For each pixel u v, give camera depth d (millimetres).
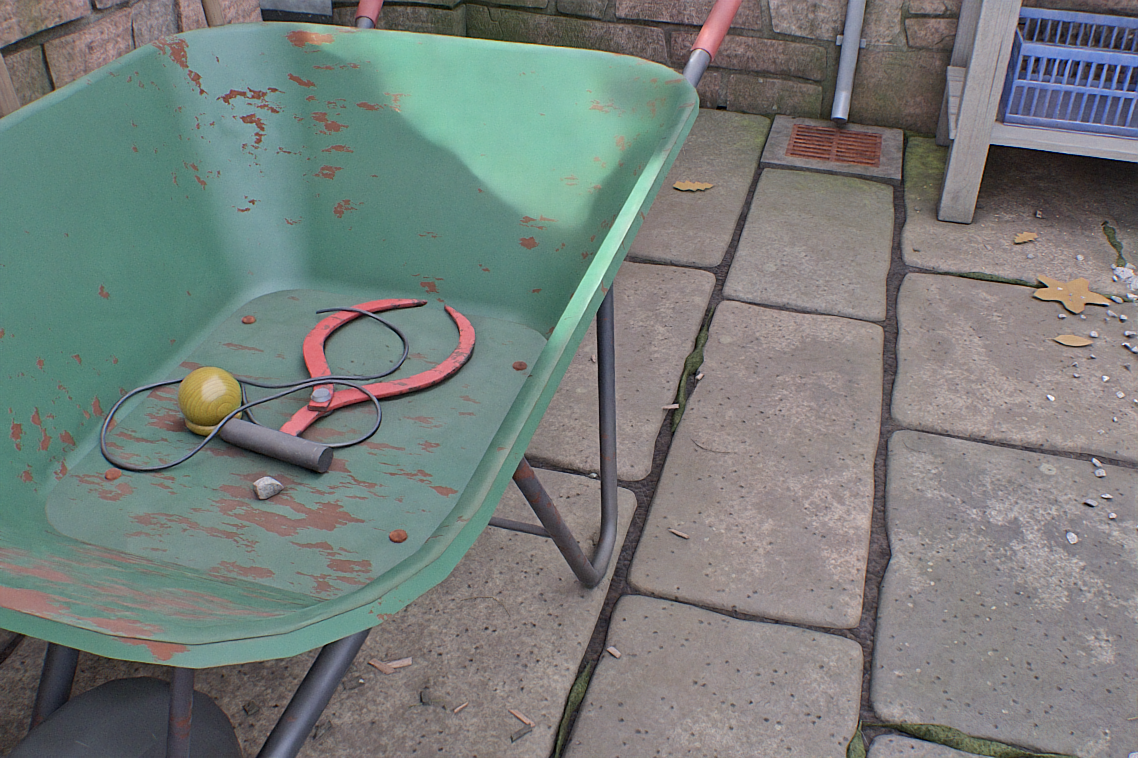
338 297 1257
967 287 2040
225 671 1251
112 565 756
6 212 972
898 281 2076
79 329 1031
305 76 1248
